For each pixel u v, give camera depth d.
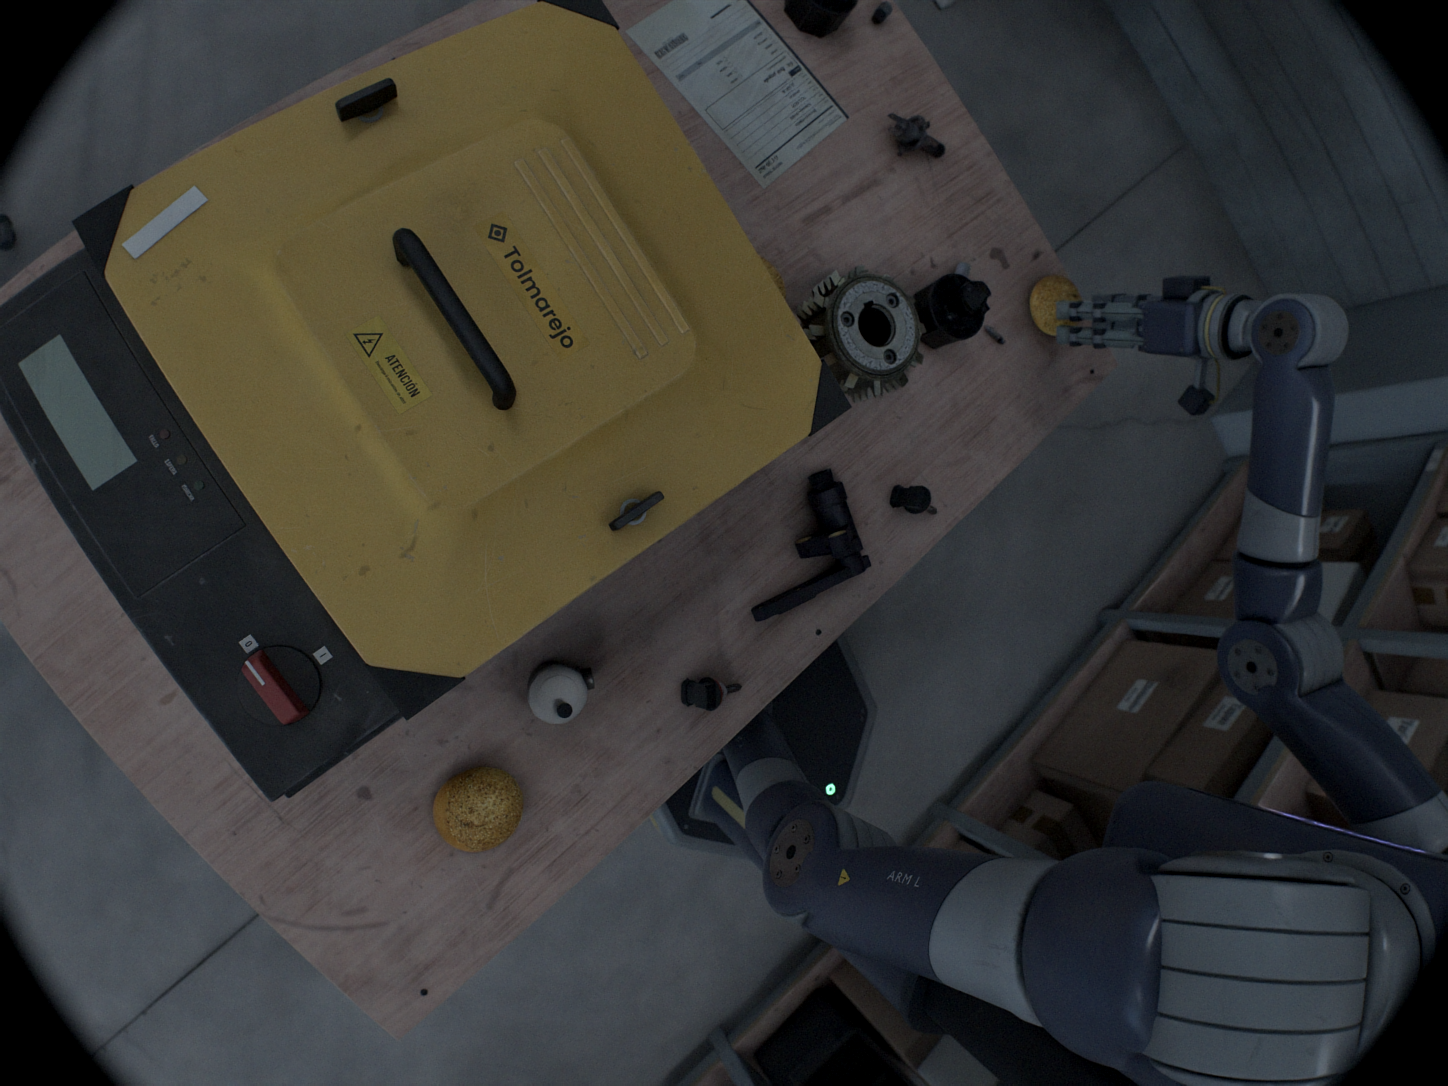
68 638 0.504
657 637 0.674
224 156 0.414
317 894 0.566
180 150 1.200
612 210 0.482
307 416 0.433
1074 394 0.861
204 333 0.411
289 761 0.447
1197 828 0.410
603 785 0.654
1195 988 0.263
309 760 0.451
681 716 0.681
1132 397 2.018
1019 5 1.917
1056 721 1.767
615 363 0.483
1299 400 0.569
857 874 0.480
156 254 0.400
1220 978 0.257
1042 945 0.328
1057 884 0.344
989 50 1.868
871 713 1.397
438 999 0.597
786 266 0.727
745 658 0.704
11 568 0.488
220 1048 1.192
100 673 0.512
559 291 0.471
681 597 0.682
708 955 1.543
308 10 1.276
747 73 0.714
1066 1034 0.313
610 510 0.499
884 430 0.764
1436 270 1.766
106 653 0.515
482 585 0.469
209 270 0.412
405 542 0.453
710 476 0.525
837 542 0.678
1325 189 1.910
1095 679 1.805
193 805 0.535
